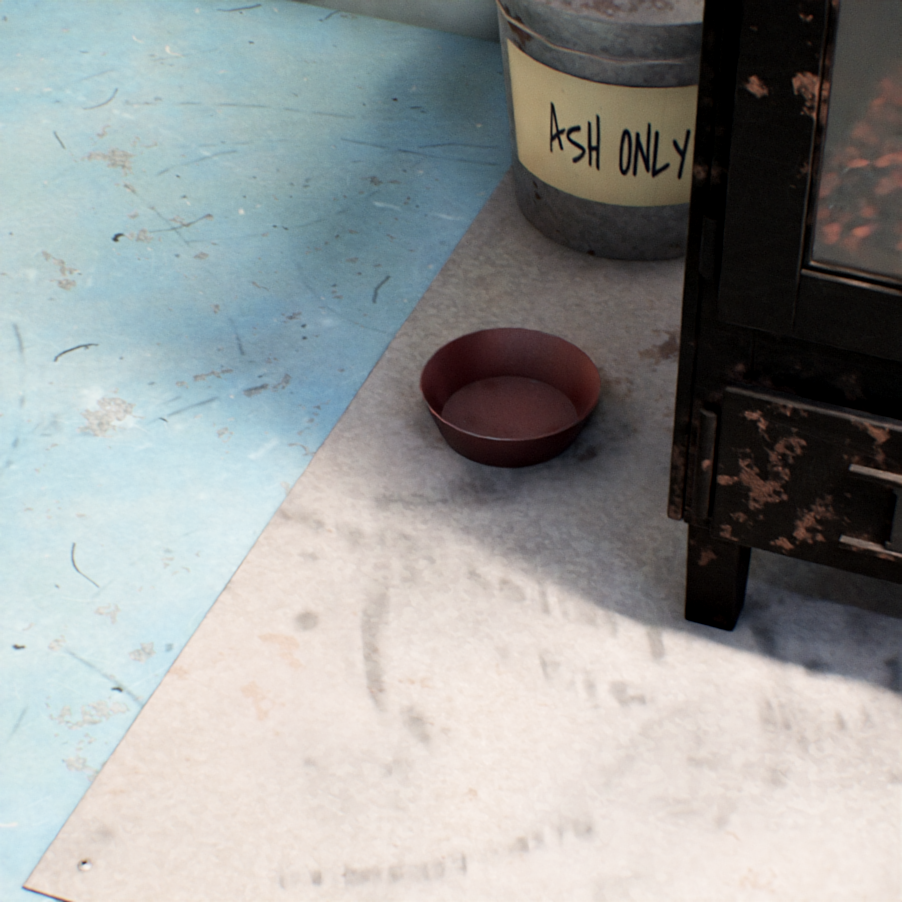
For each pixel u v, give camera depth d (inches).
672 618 69.90
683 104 78.74
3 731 66.72
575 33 77.53
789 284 58.98
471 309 81.36
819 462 62.49
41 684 68.11
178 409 77.53
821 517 63.57
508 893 62.13
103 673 68.44
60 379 78.72
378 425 76.65
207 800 64.57
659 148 79.93
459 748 66.00
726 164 58.73
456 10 94.91
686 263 60.98
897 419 61.23
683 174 80.91
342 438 76.16
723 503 64.54
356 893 62.13
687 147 80.11
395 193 86.97
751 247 58.74
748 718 66.86
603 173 80.94
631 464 75.18
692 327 62.11
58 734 66.63
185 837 63.58
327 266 83.53
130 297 82.16
